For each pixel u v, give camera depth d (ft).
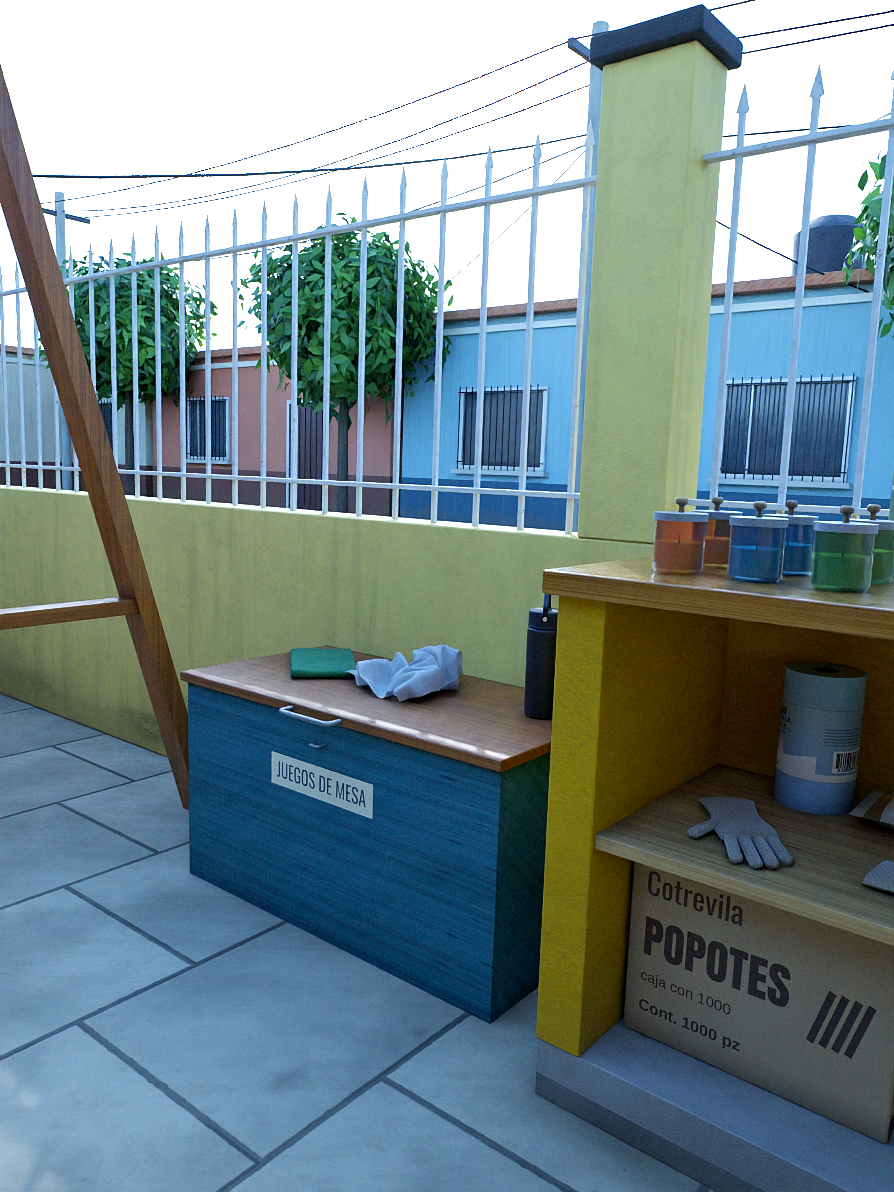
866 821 4.735
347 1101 4.717
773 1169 4.010
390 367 48.299
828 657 5.140
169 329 60.832
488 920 5.337
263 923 6.495
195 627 9.443
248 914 6.617
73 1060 4.965
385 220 7.573
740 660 5.464
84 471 7.191
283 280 46.960
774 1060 4.361
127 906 6.676
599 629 4.294
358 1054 5.093
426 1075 4.937
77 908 6.623
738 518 4.106
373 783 5.835
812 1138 4.103
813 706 4.762
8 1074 4.837
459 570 7.173
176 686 7.846
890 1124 4.090
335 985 5.756
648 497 6.091
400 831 5.723
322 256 49.767
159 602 9.811
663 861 4.225
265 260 8.612
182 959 5.997
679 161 5.743
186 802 8.289
